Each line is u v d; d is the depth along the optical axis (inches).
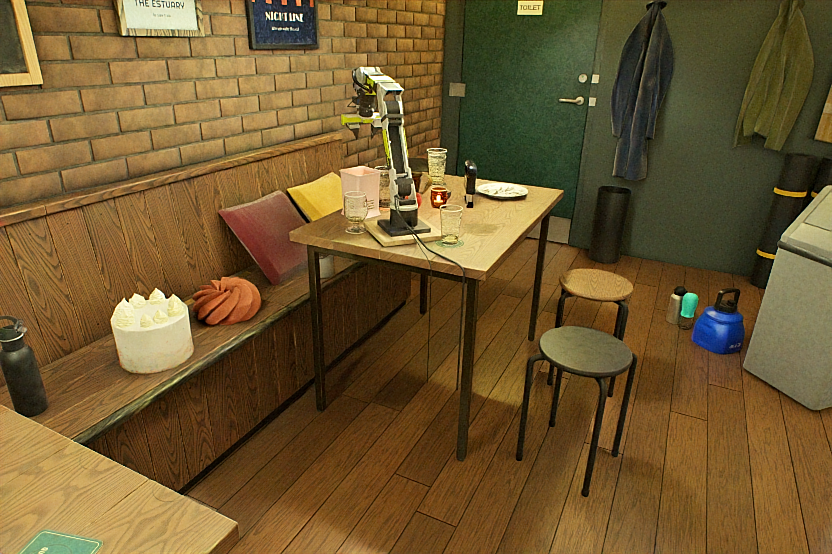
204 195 82.98
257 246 86.06
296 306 79.94
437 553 62.62
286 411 85.55
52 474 32.65
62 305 65.48
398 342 105.51
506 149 155.47
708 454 78.68
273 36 92.30
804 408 89.11
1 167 59.64
